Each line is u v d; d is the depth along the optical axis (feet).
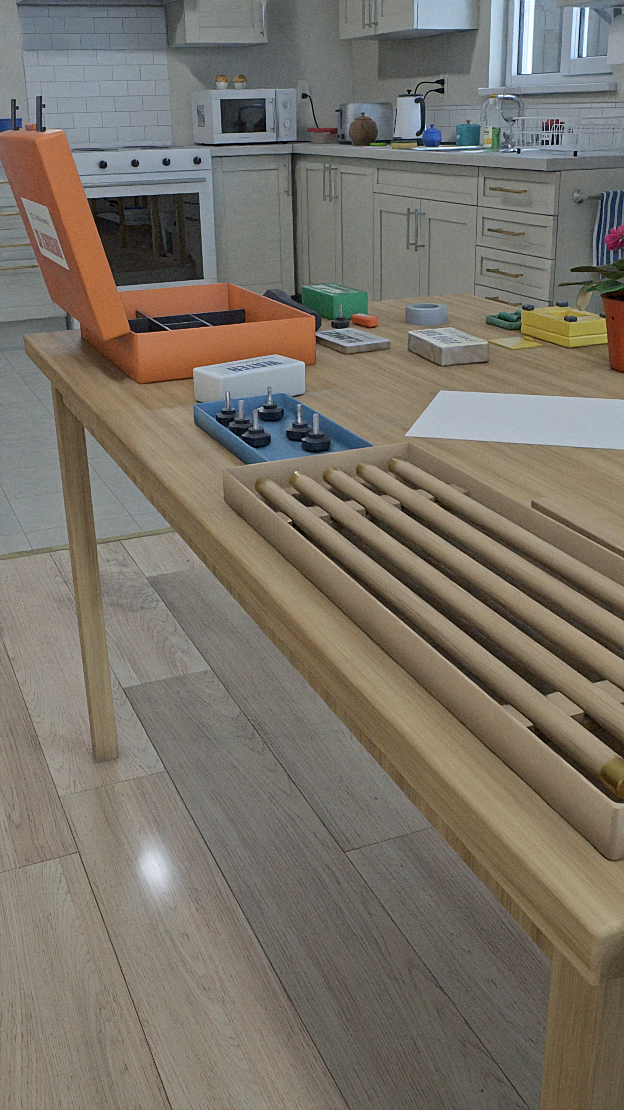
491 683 2.007
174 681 7.327
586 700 1.922
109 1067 4.366
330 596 2.495
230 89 19.403
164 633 8.003
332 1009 4.626
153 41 18.599
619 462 3.415
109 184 16.863
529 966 4.830
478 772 1.849
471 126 15.899
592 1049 1.740
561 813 1.722
